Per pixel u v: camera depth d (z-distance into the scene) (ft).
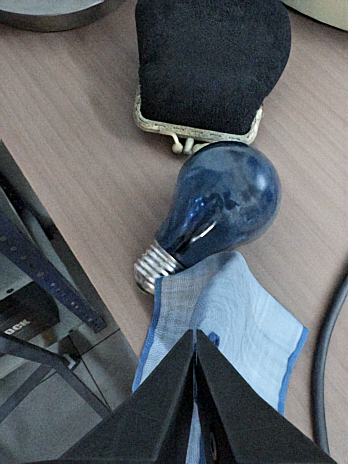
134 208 0.842
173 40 0.854
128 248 0.805
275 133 0.917
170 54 0.860
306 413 0.684
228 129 0.861
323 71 0.991
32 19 0.991
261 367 0.673
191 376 0.343
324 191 0.856
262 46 0.853
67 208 0.842
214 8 0.853
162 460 0.234
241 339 0.570
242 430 0.240
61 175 0.875
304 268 0.787
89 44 1.031
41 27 1.020
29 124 0.930
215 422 0.273
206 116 0.852
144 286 0.713
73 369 3.789
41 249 3.685
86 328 3.979
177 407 0.279
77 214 0.837
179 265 0.704
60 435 3.601
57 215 0.836
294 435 0.235
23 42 1.035
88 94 0.965
